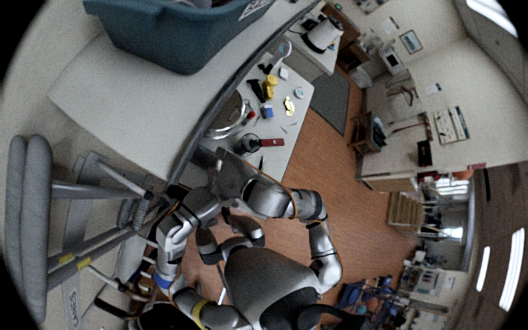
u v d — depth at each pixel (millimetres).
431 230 4253
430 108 1379
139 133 90
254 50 148
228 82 129
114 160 243
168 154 101
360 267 2187
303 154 1778
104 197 150
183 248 280
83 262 97
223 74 127
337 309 187
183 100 109
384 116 2159
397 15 1234
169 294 245
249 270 337
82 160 132
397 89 1709
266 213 231
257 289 273
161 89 100
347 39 1944
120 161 272
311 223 380
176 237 252
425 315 1910
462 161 857
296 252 1585
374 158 2062
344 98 2415
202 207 301
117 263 373
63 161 91
